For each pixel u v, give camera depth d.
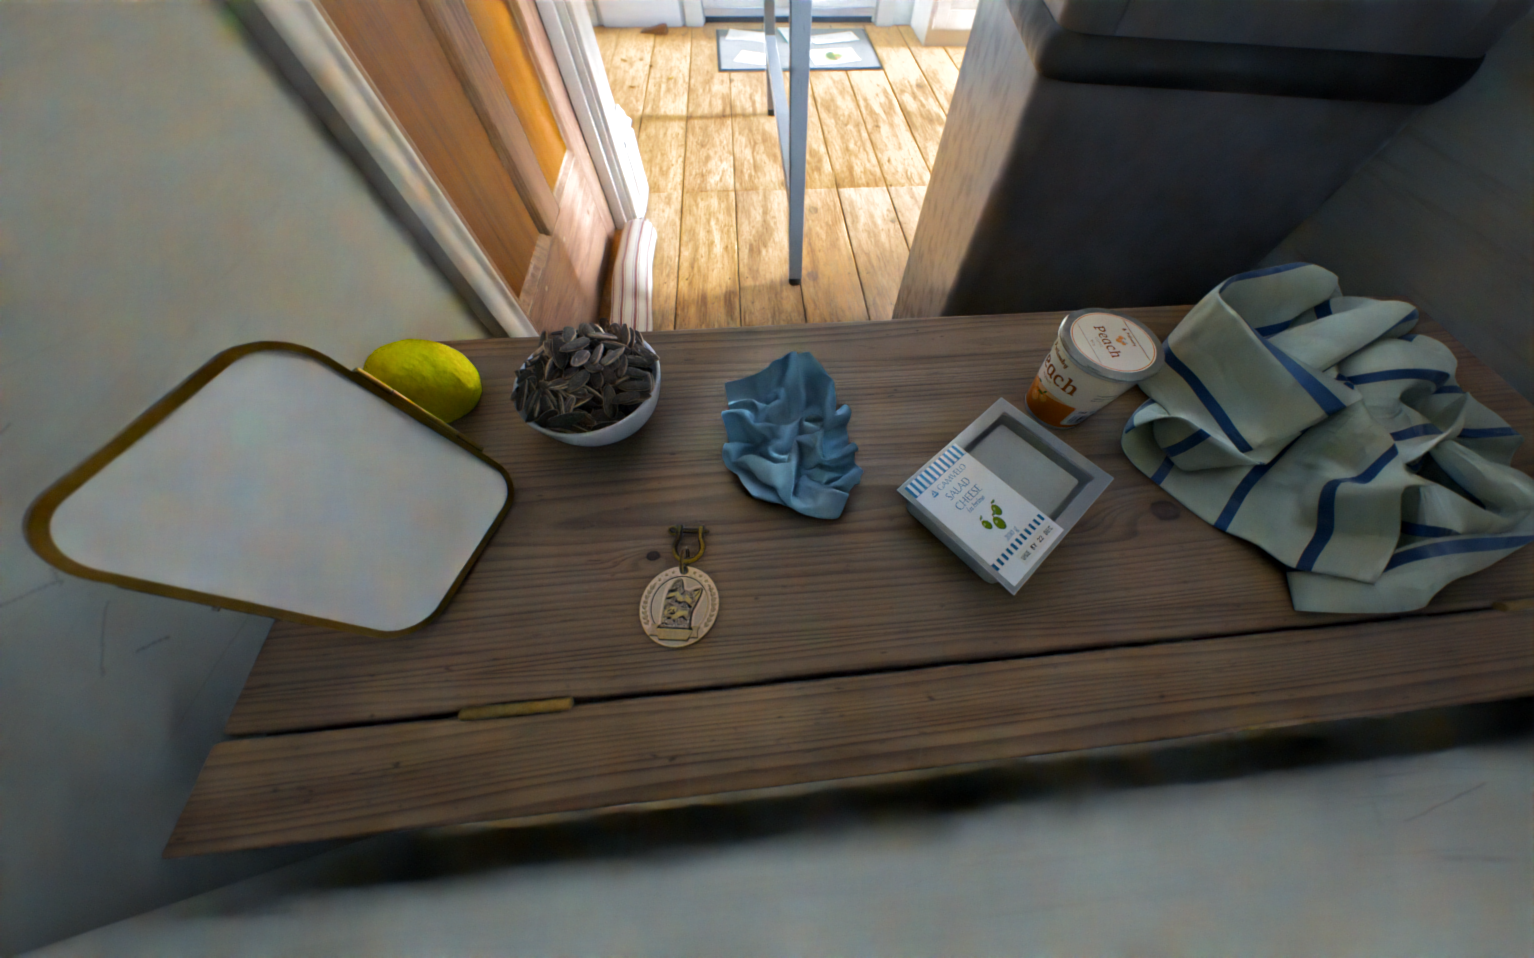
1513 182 0.379
